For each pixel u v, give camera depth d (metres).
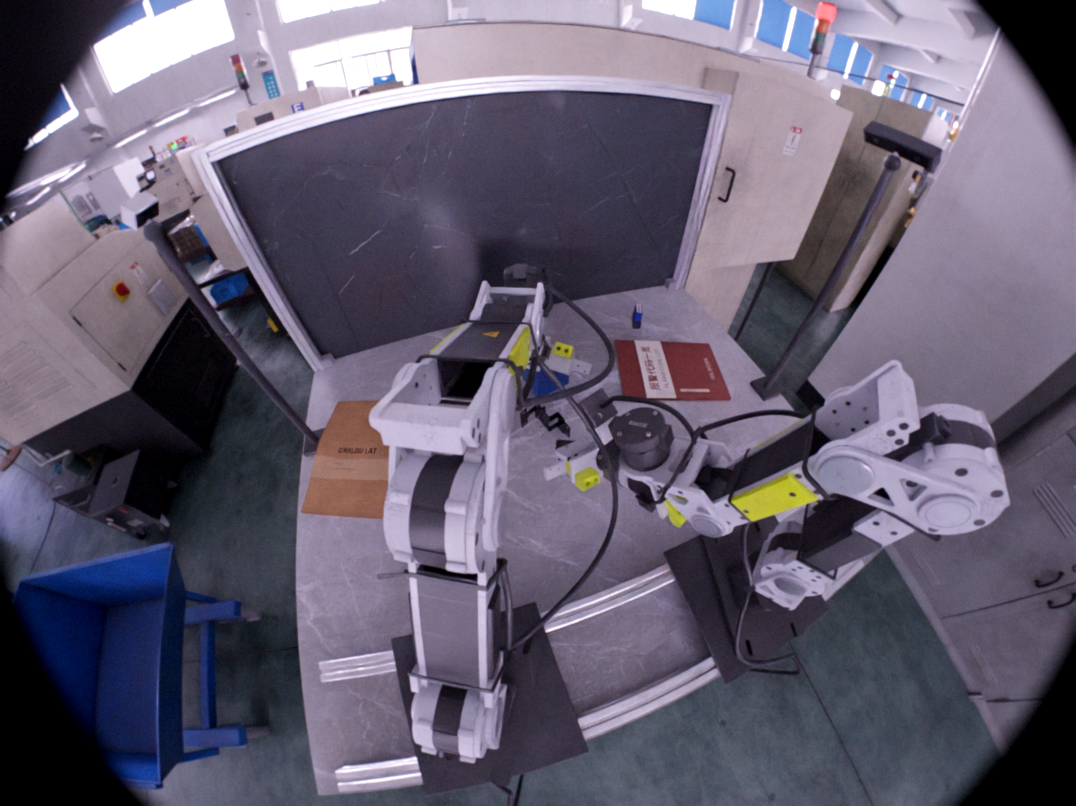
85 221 5.263
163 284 1.137
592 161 0.657
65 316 0.602
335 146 0.466
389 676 0.389
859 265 1.874
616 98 0.556
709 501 0.325
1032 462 0.501
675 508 0.396
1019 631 0.479
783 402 0.725
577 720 0.340
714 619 0.418
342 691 0.365
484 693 0.237
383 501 0.572
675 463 0.385
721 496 0.341
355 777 0.271
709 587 0.450
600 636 0.441
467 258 0.750
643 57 0.641
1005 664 0.498
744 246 1.108
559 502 0.585
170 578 0.474
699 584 0.454
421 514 0.197
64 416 0.770
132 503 0.909
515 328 0.338
